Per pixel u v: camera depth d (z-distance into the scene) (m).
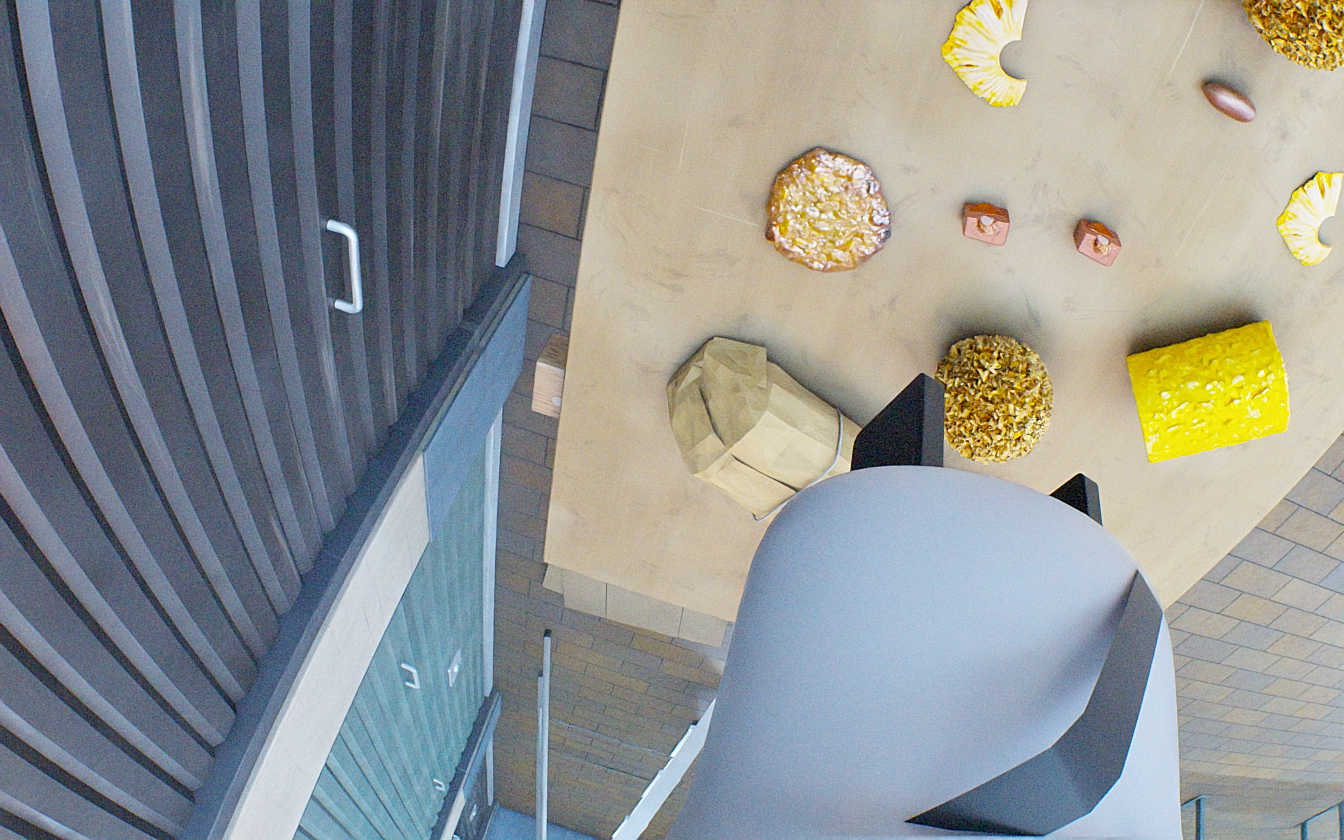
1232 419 0.466
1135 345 0.546
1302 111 0.375
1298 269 0.452
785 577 0.093
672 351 0.672
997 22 0.411
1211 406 0.471
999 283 0.546
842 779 0.069
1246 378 0.456
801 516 0.100
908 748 0.070
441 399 1.361
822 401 0.649
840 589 0.087
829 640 0.082
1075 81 0.427
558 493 0.853
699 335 0.653
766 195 0.549
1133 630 0.078
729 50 0.480
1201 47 0.379
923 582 0.084
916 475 0.097
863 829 0.061
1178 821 0.073
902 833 0.058
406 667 1.723
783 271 0.590
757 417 0.604
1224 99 0.379
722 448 0.631
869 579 0.086
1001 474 0.676
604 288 0.643
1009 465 0.666
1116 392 0.581
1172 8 0.370
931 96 0.466
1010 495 0.094
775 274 0.593
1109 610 0.085
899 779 0.067
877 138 0.497
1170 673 0.089
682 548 0.867
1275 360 0.443
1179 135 0.425
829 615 0.085
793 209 0.539
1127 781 0.070
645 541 0.875
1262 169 0.415
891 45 0.450
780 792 0.070
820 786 0.069
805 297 0.601
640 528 0.860
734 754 0.079
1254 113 0.376
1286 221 0.430
